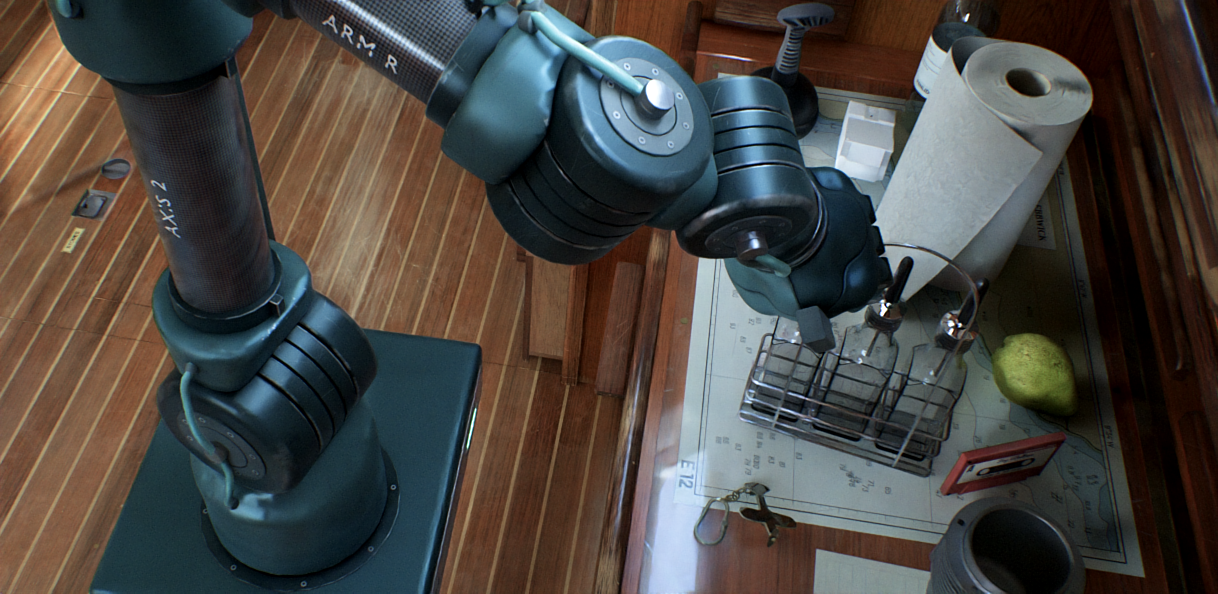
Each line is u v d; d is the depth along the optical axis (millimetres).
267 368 810
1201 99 391
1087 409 1087
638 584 945
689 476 1013
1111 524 1009
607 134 483
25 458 1926
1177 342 1112
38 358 2056
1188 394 1106
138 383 2036
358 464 936
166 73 578
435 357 1120
